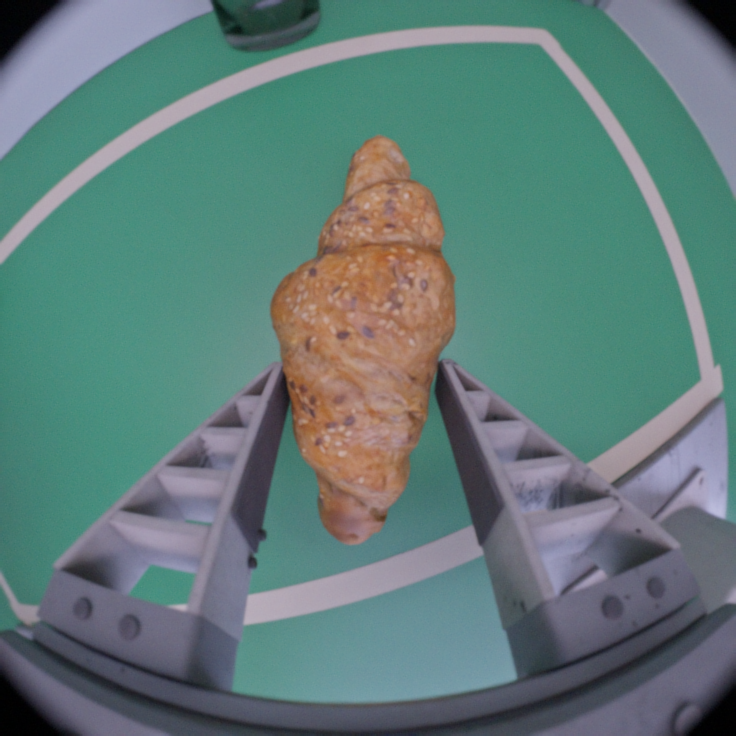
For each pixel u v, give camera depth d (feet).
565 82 0.454
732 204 0.480
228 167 0.429
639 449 0.461
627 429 0.460
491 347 0.448
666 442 0.465
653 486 0.433
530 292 0.450
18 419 0.411
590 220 0.455
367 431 0.314
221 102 0.426
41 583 0.410
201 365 0.431
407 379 0.310
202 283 0.430
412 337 0.297
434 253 0.317
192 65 0.421
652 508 0.433
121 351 0.424
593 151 0.456
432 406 0.445
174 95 0.421
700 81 0.366
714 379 0.471
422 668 0.448
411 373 0.309
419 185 0.331
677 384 0.466
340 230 0.324
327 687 0.441
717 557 0.256
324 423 0.317
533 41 0.451
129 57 0.411
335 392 0.300
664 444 0.458
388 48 0.437
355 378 0.296
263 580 0.436
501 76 0.448
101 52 0.357
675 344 0.465
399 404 0.317
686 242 0.467
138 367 0.426
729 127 0.373
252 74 0.427
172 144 0.424
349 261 0.293
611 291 0.457
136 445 0.426
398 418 0.320
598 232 0.455
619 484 0.441
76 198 0.415
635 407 0.460
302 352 0.306
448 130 0.443
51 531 0.415
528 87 0.450
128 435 0.425
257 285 0.433
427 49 0.441
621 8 0.406
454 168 0.444
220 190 0.429
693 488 0.422
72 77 0.364
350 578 0.441
